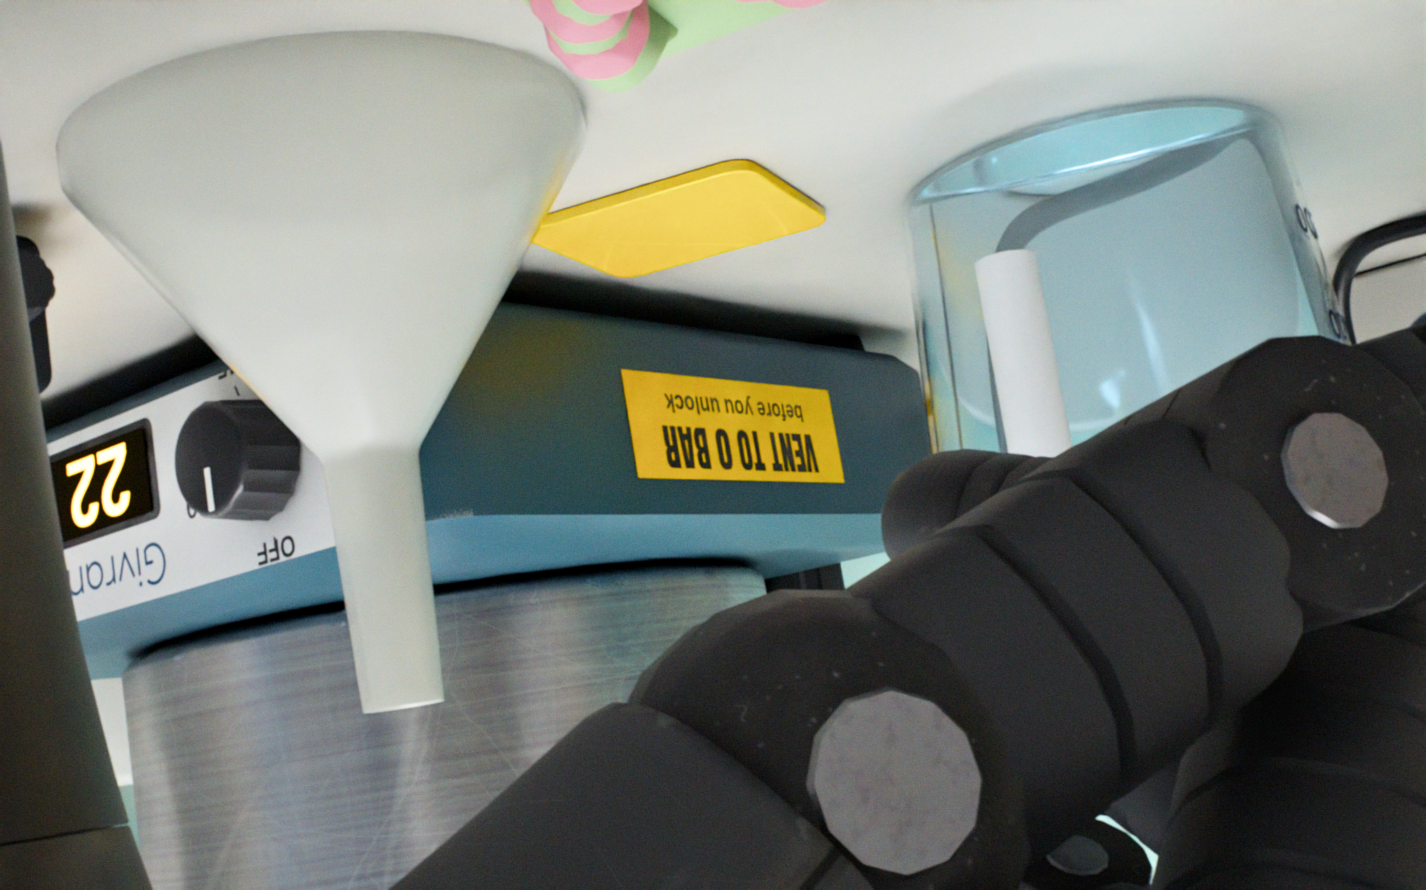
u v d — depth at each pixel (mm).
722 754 114
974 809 116
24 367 211
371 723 455
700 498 471
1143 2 332
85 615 468
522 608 465
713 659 121
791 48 326
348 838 452
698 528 474
